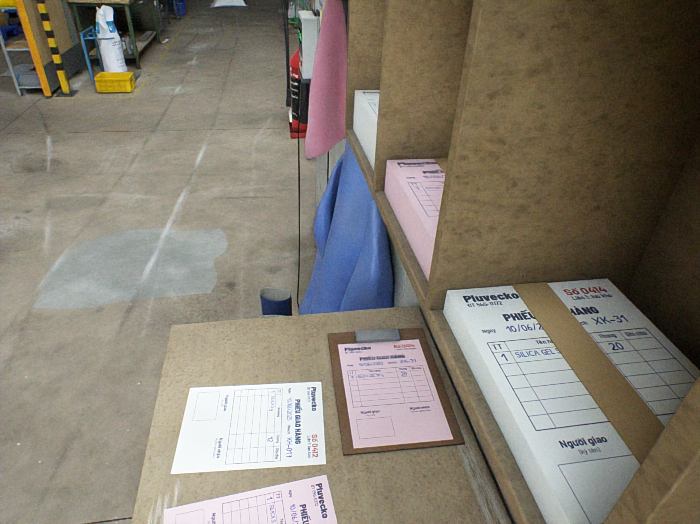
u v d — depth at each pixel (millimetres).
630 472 238
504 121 288
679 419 140
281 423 724
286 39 4275
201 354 835
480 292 353
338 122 1593
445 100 484
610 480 234
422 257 406
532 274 362
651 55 279
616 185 328
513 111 285
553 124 294
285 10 4021
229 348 849
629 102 294
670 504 150
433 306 364
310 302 1467
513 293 353
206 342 859
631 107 296
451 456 690
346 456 684
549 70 274
